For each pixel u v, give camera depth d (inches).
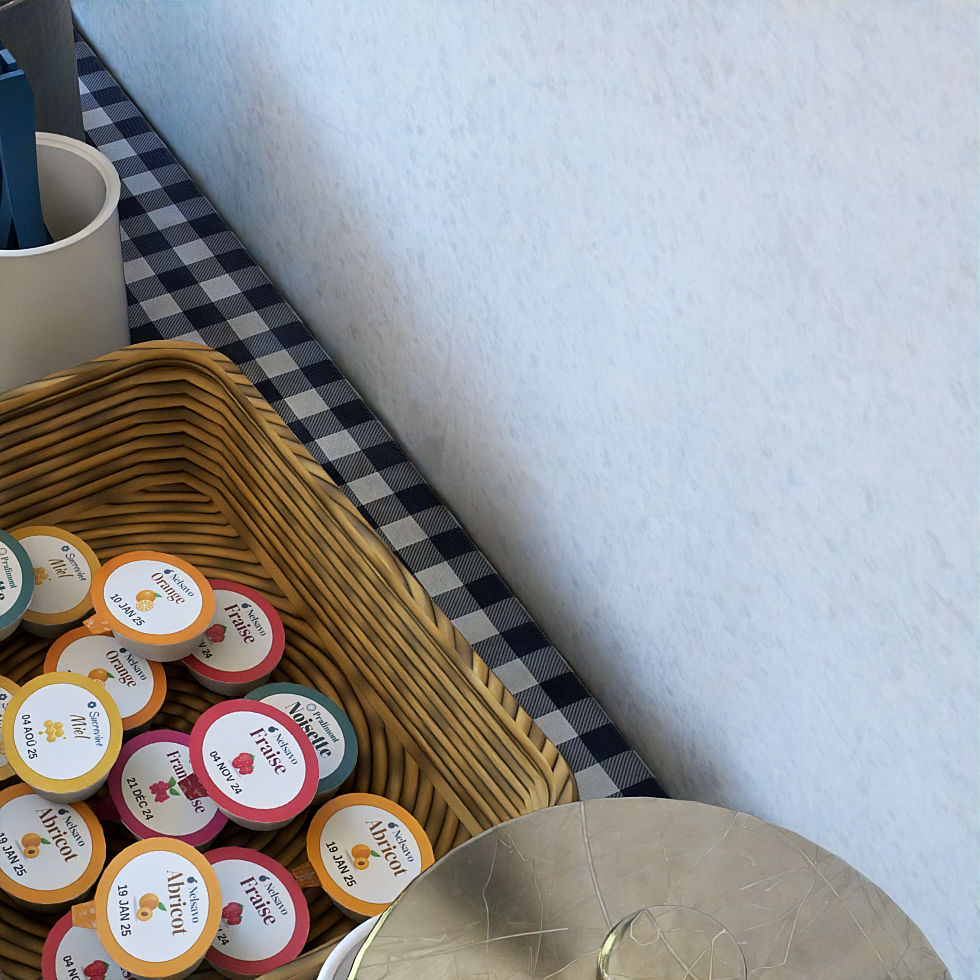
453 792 33.22
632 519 32.54
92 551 35.75
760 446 28.57
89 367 36.07
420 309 36.90
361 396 40.70
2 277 36.55
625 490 32.42
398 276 37.26
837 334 26.12
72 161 38.44
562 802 30.28
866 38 23.72
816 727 29.75
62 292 37.06
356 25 35.34
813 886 15.90
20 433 35.92
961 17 22.23
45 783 31.65
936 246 23.86
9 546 34.73
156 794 32.43
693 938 14.33
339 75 36.62
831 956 15.42
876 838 29.32
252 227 42.85
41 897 31.12
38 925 31.60
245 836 32.79
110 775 32.64
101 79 46.38
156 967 29.57
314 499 34.70
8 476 36.19
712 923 14.43
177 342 36.57
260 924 30.92
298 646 35.40
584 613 35.17
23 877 31.34
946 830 27.69
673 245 28.81
